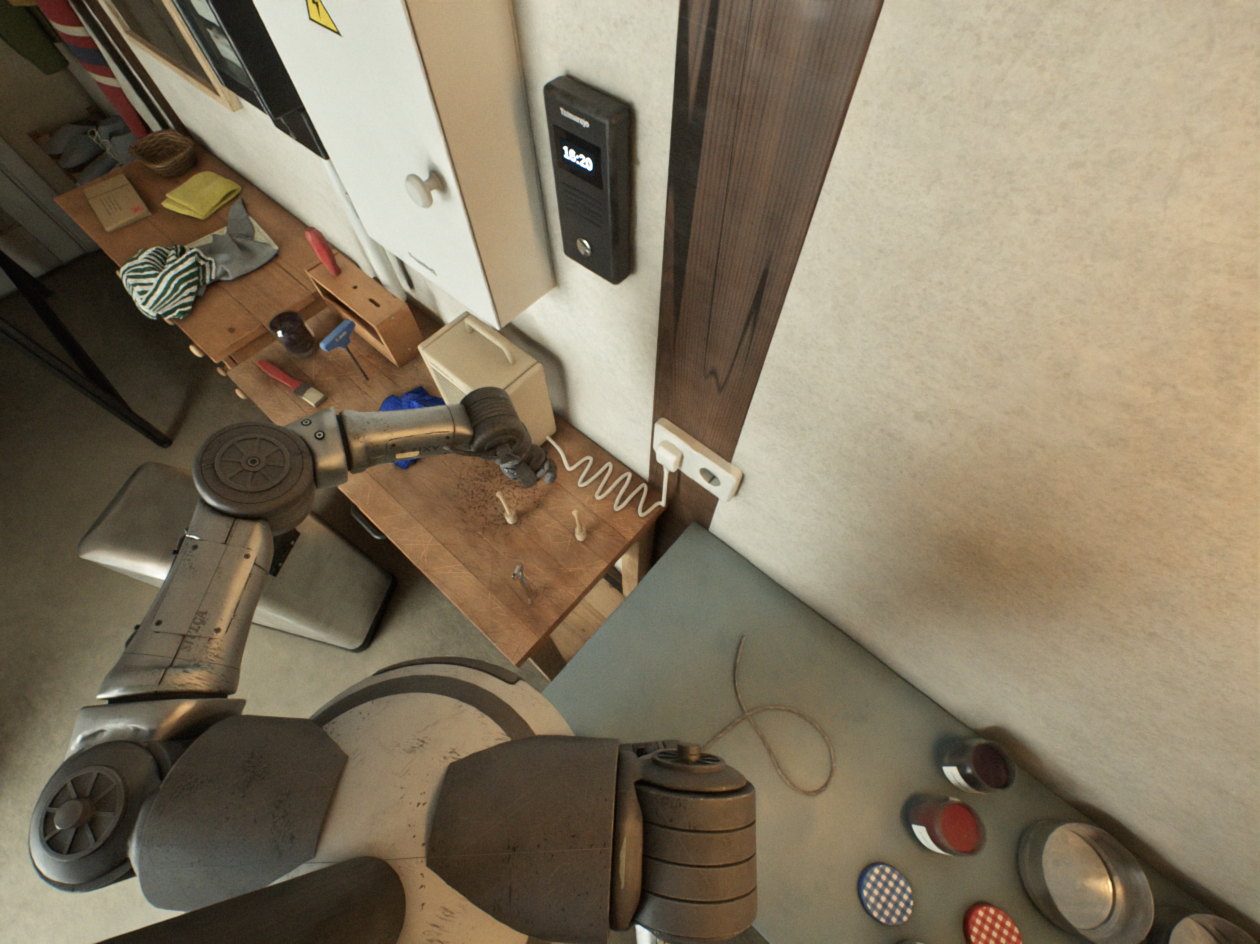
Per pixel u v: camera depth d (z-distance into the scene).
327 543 1.418
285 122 0.832
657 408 0.812
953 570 0.606
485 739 0.353
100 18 1.424
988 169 0.330
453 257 0.675
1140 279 0.316
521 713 0.381
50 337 2.403
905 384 0.479
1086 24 0.263
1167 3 0.243
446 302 1.118
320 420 0.490
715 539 0.987
